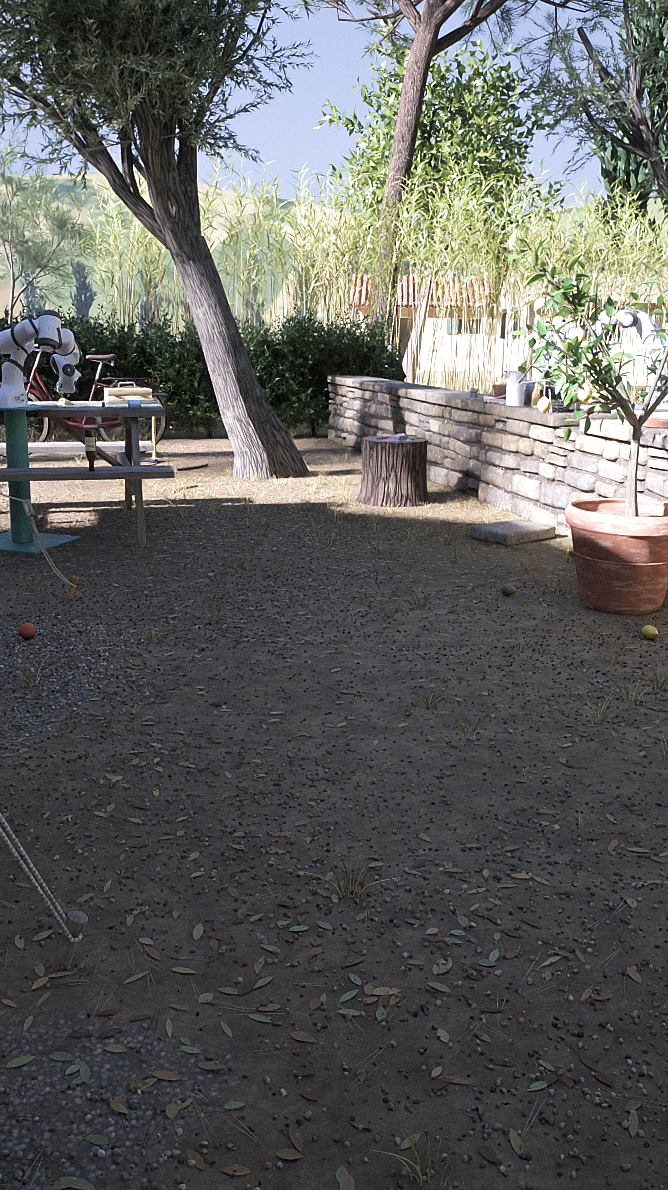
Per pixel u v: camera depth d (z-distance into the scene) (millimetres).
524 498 6794
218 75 7681
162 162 7690
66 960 1918
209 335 7976
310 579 4986
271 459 8330
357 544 5835
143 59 6713
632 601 4411
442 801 2632
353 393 10628
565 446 6142
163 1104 1581
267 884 2224
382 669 3656
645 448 5341
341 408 11108
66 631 4058
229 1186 1428
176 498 7337
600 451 5751
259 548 5673
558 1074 1660
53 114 7704
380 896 2185
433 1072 1660
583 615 4417
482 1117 1564
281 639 4000
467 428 7698
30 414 5638
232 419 8128
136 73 7471
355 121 25774
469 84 23431
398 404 9213
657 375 4246
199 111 7934
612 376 4164
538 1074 1659
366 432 10166
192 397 11432
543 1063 1686
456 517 6758
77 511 6736
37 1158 1474
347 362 11751
